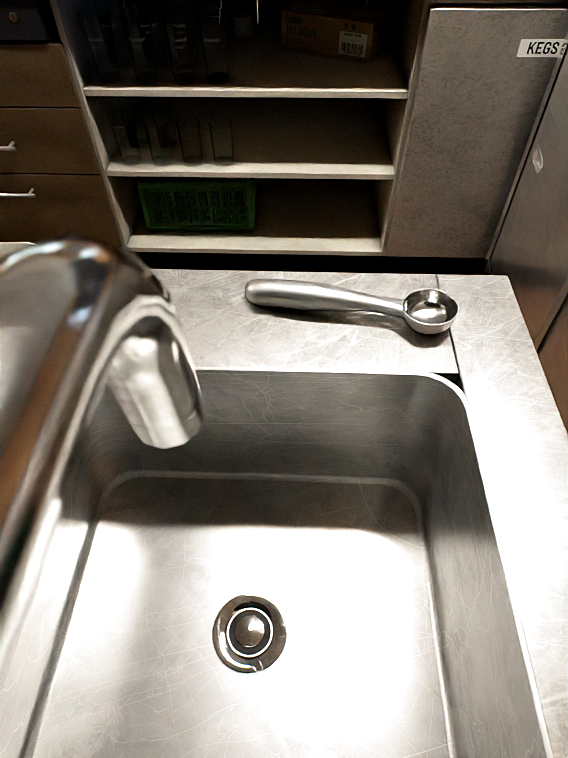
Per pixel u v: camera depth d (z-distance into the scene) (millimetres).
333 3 1620
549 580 316
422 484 520
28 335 60
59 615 456
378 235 1883
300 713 420
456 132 1463
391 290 491
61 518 455
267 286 462
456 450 421
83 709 424
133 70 1542
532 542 331
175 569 497
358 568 496
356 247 1837
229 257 1925
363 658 446
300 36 1606
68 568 472
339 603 475
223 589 484
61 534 456
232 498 544
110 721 418
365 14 1546
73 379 63
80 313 68
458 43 1296
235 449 523
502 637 320
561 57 1242
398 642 454
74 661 446
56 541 446
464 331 455
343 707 423
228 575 493
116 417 489
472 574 376
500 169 1540
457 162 1529
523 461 370
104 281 75
